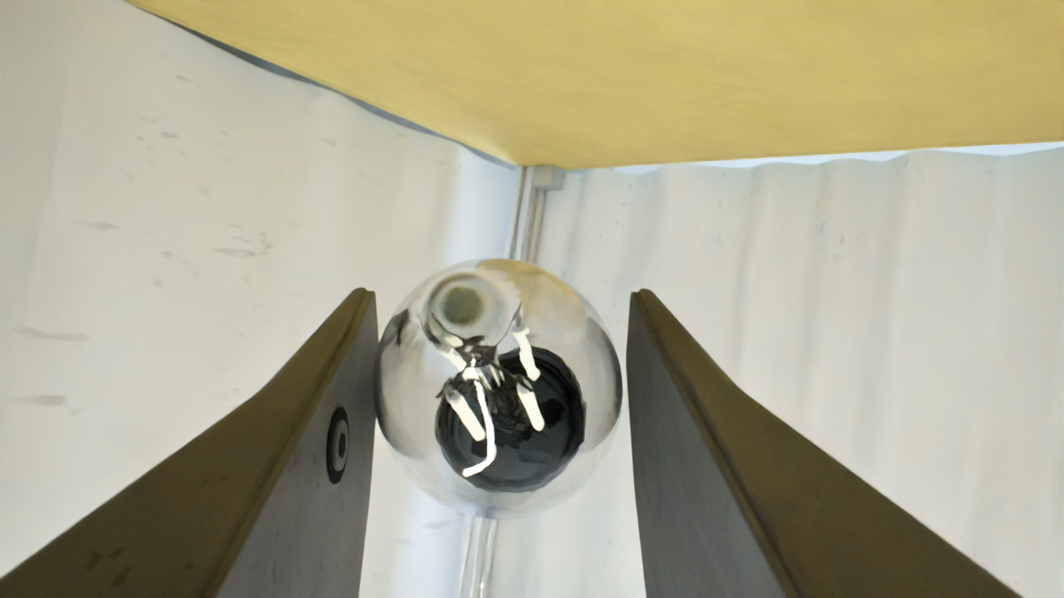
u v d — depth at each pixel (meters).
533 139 0.845
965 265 0.672
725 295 0.823
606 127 0.764
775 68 0.562
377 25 0.589
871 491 0.064
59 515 0.596
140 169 0.632
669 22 0.513
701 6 0.484
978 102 0.567
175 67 0.652
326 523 0.079
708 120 0.699
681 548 0.079
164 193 0.654
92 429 0.615
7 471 0.566
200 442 0.068
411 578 0.903
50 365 0.584
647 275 0.865
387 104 0.792
